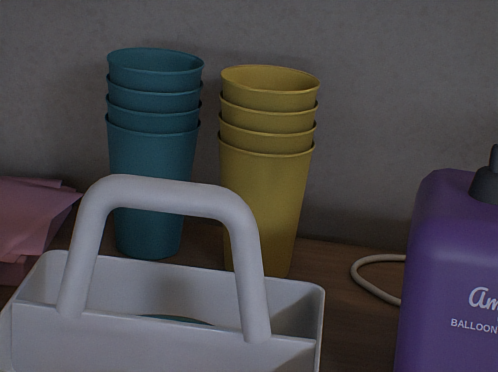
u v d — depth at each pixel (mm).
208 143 970
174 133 854
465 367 666
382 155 951
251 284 656
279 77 884
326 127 951
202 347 676
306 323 756
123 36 957
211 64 952
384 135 946
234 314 760
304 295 751
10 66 978
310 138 845
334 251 939
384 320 822
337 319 817
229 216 647
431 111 935
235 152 833
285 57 941
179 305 763
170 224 882
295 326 758
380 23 923
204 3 940
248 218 649
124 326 678
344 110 945
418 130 941
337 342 782
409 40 923
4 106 989
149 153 852
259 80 885
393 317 828
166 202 649
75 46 965
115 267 761
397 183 955
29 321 684
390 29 923
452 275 653
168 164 859
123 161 861
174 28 949
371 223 967
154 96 838
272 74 885
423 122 938
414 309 667
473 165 941
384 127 944
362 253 941
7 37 972
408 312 672
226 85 833
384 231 967
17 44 972
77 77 972
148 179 653
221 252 915
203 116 965
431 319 663
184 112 852
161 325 675
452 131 937
